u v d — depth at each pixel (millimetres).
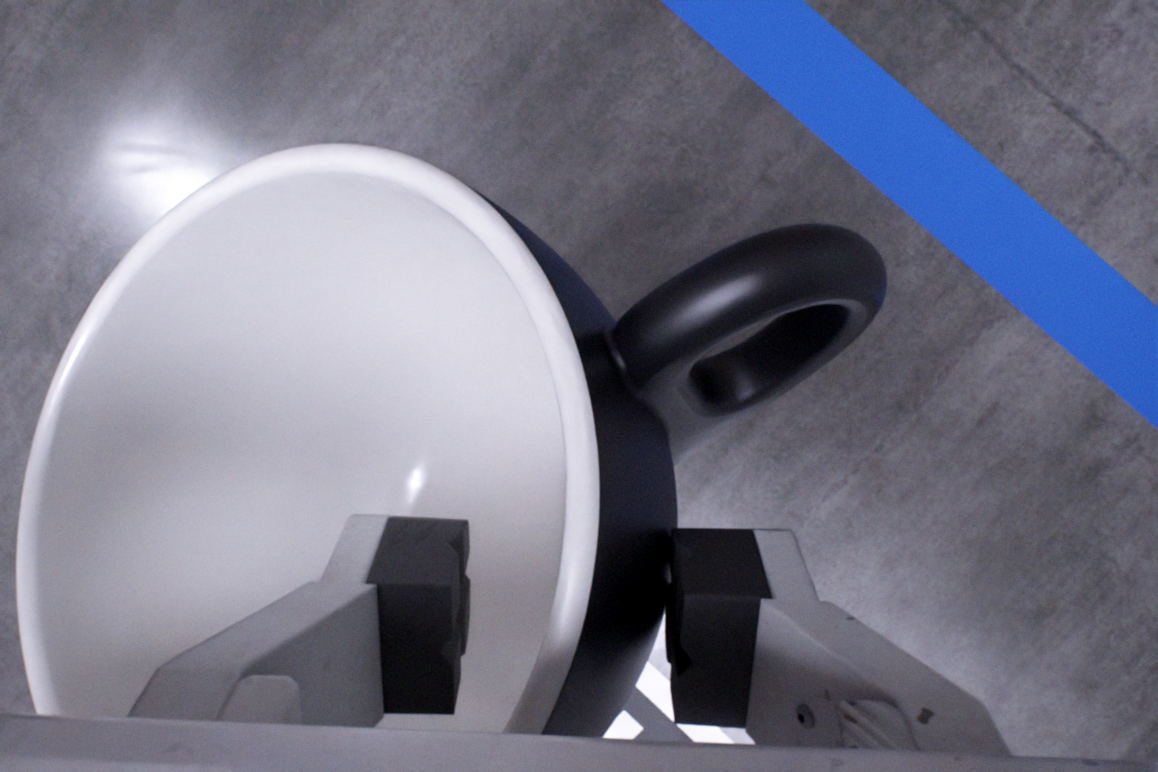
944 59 351
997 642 371
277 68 366
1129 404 359
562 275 116
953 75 351
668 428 135
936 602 371
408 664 111
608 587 104
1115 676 370
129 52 368
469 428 180
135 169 373
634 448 112
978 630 371
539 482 172
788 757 73
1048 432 362
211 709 87
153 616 157
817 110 355
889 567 371
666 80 357
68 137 373
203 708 87
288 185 136
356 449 182
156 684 90
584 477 102
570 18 357
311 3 362
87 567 151
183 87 368
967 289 358
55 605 145
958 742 84
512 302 155
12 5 369
